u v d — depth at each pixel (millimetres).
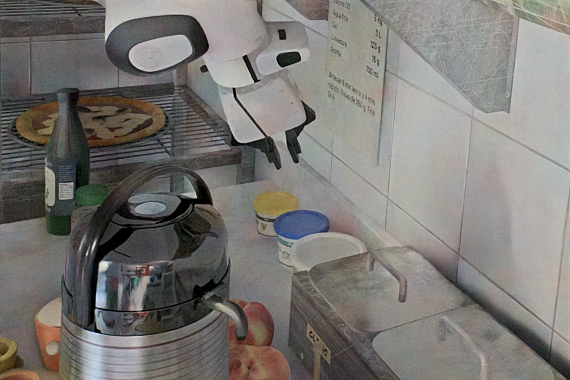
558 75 950
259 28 1011
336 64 1415
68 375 720
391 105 1269
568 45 934
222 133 1827
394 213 1272
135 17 926
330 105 1439
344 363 960
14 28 1405
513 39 1011
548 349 980
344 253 1208
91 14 2022
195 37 948
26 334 1072
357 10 1345
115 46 927
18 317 1106
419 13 924
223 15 954
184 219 742
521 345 958
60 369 734
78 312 697
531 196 997
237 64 999
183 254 715
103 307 695
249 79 1019
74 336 710
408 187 1235
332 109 1433
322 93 1471
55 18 1449
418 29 927
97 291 695
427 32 936
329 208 1410
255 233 1401
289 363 1066
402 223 1253
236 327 722
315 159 1504
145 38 921
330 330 988
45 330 983
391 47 1263
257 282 1250
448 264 1152
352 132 1374
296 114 1105
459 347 943
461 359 921
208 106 1952
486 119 1067
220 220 776
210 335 748
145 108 1867
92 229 696
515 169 1021
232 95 1046
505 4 541
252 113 1076
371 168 1329
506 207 1039
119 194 714
